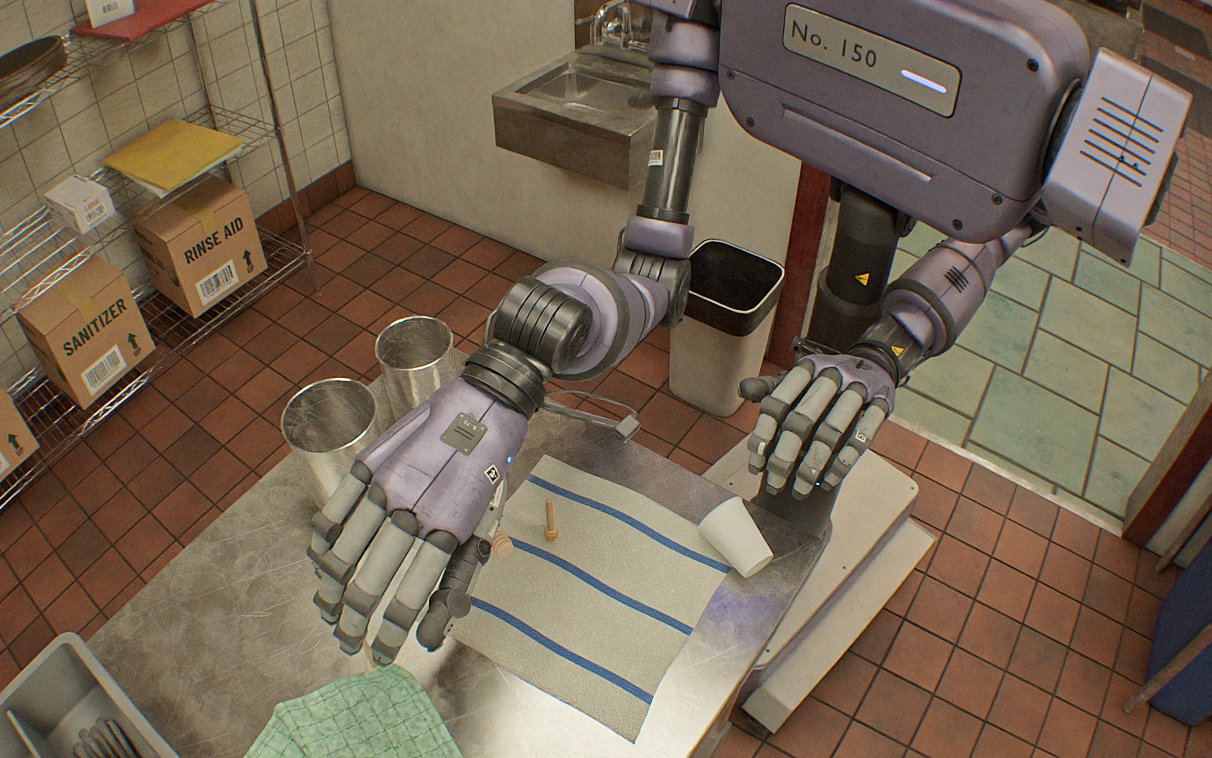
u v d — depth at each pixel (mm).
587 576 1001
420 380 1074
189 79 2401
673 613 962
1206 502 1709
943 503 2161
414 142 2950
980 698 1743
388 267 2924
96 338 2123
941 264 1184
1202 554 1671
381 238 3054
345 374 2543
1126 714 1651
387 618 727
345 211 3201
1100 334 2666
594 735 856
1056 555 2014
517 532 1046
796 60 1019
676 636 940
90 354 2123
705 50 1145
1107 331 2679
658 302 1185
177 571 996
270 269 2945
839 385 974
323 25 2776
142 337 2289
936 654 1838
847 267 1236
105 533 2101
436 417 807
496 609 968
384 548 731
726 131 2133
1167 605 1788
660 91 1195
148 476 2253
